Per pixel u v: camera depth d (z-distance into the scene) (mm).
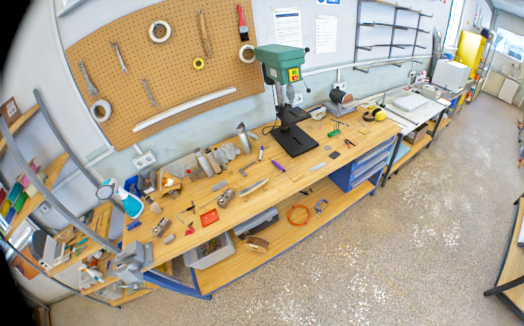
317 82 1455
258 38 979
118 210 919
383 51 1689
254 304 1138
